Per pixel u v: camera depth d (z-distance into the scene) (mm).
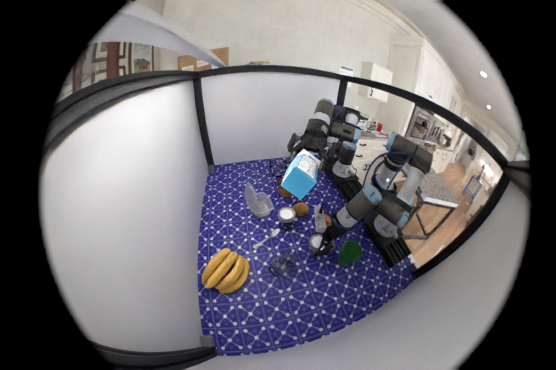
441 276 216
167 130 386
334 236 455
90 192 92
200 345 256
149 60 613
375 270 526
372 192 361
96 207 104
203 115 733
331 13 843
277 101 840
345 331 310
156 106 293
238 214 719
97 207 107
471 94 1146
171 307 237
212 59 295
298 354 228
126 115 171
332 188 904
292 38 1081
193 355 163
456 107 1737
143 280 183
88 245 70
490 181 1592
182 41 96
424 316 114
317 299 452
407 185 381
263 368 162
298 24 954
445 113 279
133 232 199
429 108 337
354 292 464
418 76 1019
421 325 95
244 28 889
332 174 933
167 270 290
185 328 243
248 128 913
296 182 306
